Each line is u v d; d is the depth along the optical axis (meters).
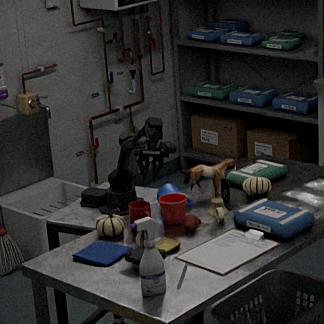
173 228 3.413
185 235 3.345
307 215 3.298
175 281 2.999
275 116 5.890
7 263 5.202
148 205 3.420
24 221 5.240
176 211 3.408
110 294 2.943
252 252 3.159
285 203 3.535
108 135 6.097
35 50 5.518
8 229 5.381
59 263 3.191
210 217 3.489
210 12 6.521
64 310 4.005
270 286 4.043
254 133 6.166
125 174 3.869
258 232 3.278
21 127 5.537
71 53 5.732
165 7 6.280
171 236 3.345
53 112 5.710
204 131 6.452
